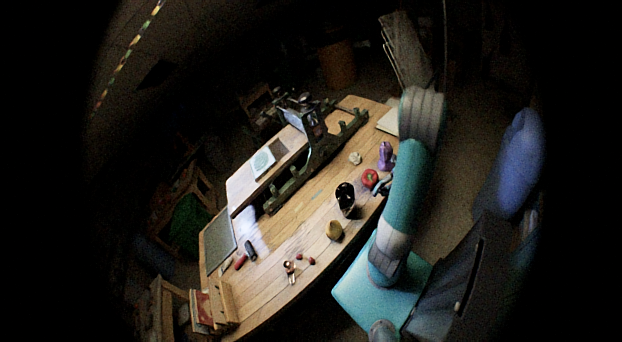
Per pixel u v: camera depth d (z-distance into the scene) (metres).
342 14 5.972
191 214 1.514
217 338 0.419
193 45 1.806
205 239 0.874
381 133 0.894
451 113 1.715
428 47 2.288
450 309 0.123
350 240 0.587
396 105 1.415
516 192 0.391
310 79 5.112
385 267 0.309
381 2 4.189
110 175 1.561
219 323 0.392
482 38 1.505
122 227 1.630
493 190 0.642
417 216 0.244
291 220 0.755
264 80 6.906
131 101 1.054
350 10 5.766
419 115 0.188
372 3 4.534
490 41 1.337
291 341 0.969
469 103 1.766
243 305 0.528
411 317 0.298
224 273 0.665
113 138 0.987
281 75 4.377
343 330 0.931
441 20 2.893
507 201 0.483
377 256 0.328
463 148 1.414
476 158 1.234
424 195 0.227
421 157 0.204
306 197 0.813
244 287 0.588
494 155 1.078
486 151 1.183
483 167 1.118
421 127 0.189
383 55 4.433
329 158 0.932
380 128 0.901
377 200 0.647
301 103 0.669
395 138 0.825
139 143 3.546
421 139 0.197
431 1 2.713
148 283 1.514
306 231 0.686
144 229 2.165
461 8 2.039
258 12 2.793
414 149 0.209
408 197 0.236
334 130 1.090
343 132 0.923
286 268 0.570
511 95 1.245
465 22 2.190
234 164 3.373
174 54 1.429
